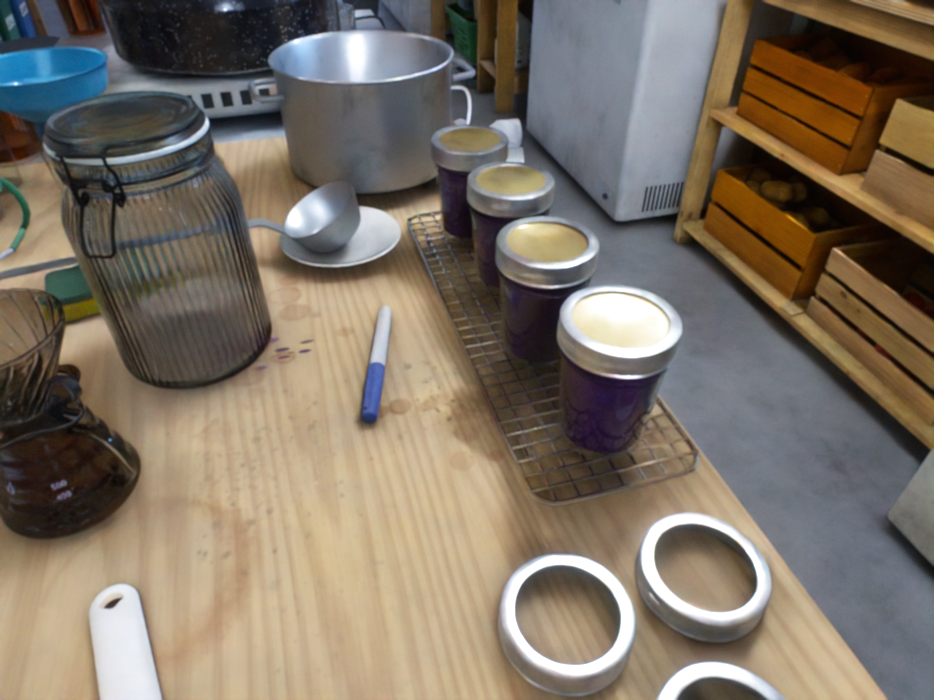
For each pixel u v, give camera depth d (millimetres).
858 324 1686
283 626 361
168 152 404
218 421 483
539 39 2761
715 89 2000
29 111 661
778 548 1375
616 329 385
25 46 3153
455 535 406
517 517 416
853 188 1603
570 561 372
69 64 744
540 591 376
